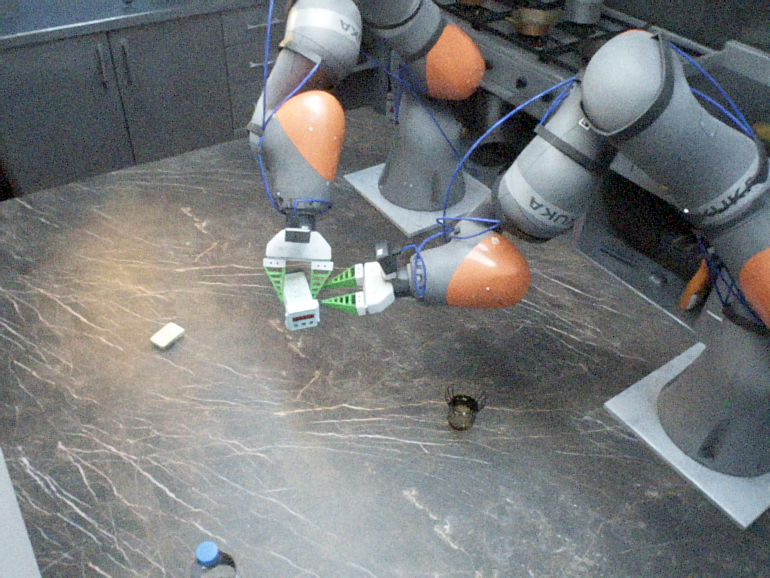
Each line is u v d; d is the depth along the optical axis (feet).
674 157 2.834
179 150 9.278
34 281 4.779
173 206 5.583
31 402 3.964
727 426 3.702
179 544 3.351
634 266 8.580
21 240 5.126
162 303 4.682
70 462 3.671
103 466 3.665
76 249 5.081
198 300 4.727
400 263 5.176
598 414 4.149
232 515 3.491
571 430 4.043
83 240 5.169
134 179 5.862
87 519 3.422
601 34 8.864
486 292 3.668
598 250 8.798
